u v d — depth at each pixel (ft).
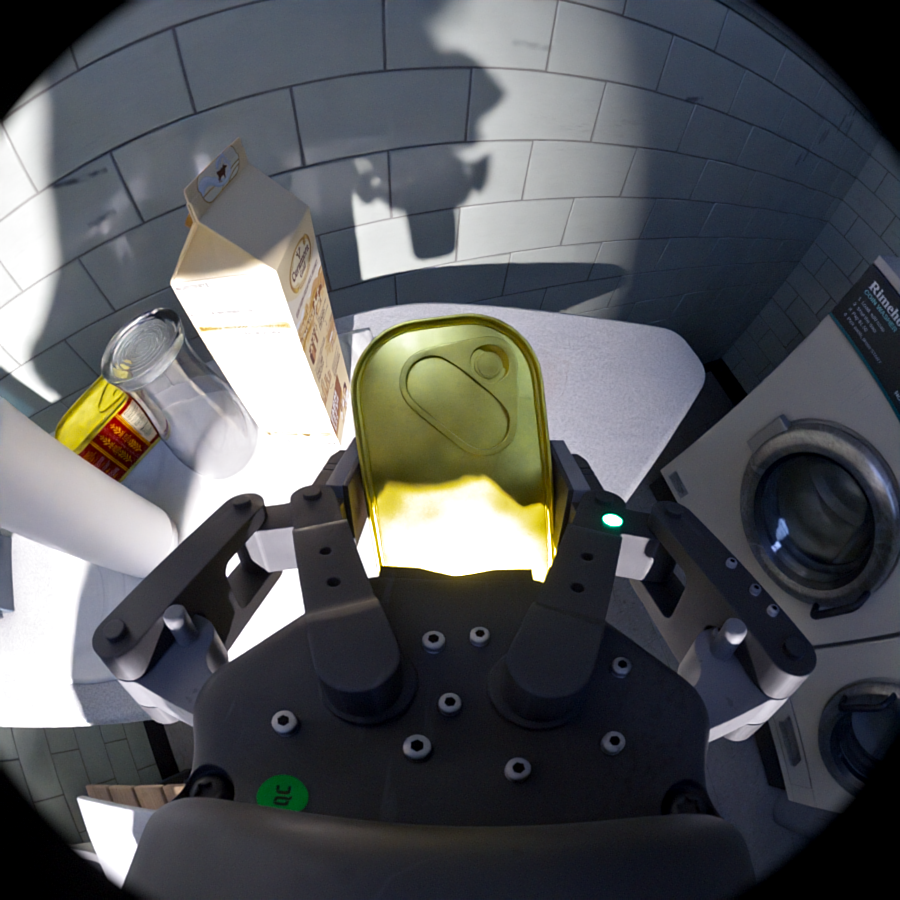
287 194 0.675
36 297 1.006
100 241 1.019
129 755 2.133
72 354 1.336
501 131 1.315
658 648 3.478
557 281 2.334
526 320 1.500
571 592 0.201
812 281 3.043
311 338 0.855
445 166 1.407
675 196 1.892
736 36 0.860
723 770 2.739
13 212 0.685
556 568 0.220
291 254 0.669
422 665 0.182
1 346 1.041
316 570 0.219
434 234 1.724
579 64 1.063
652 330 1.528
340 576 0.215
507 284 2.215
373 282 1.857
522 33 0.914
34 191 0.690
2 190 0.591
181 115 0.810
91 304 1.207
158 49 0.571
